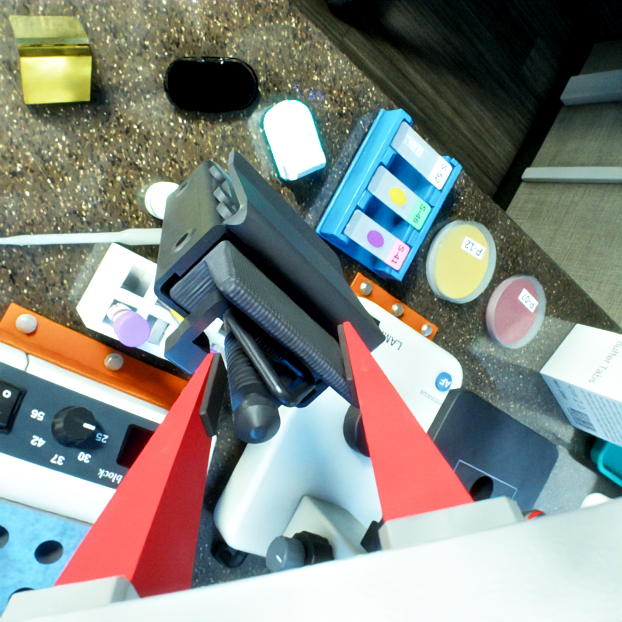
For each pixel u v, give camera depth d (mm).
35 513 358
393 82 1573
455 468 397
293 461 502
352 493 545
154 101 429
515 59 1782
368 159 508
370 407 117
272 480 494
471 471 407
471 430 398
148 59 420
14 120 384
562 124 1773
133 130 426
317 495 524
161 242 207
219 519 503
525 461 437
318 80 493
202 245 169
